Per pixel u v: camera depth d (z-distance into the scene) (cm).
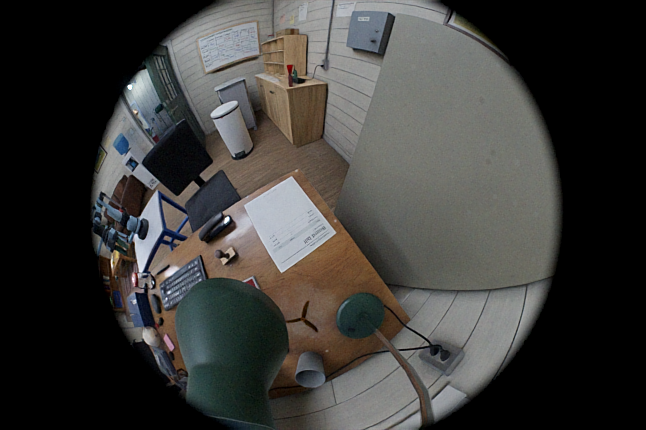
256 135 168.9
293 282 35.7
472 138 12.8
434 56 8.0
